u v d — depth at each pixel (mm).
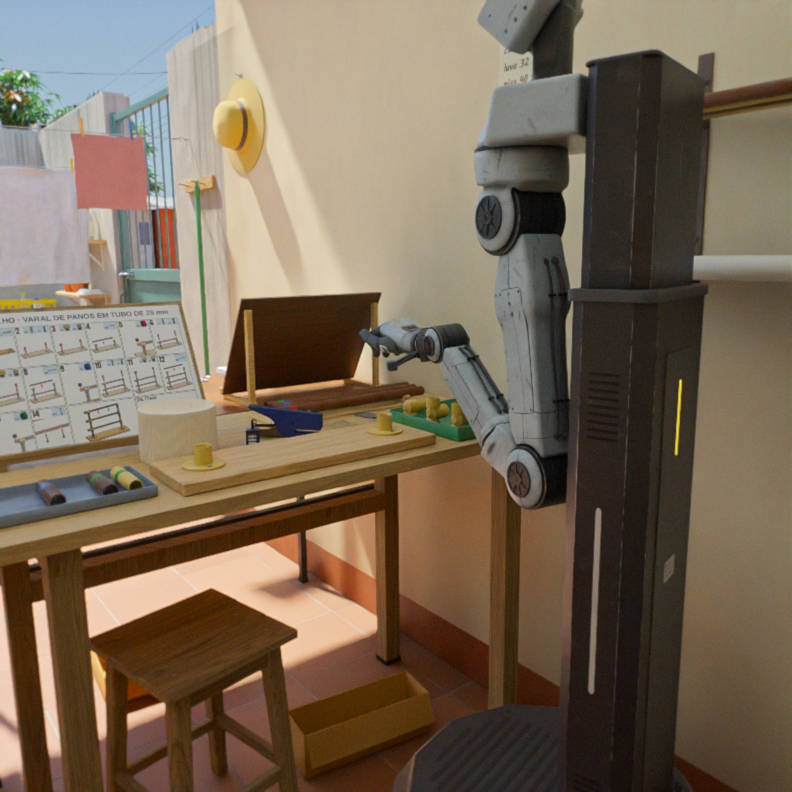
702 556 1452
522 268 1094
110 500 1150
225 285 3089
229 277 3048
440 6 1860
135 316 1593
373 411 1837
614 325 952
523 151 1064
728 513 1397
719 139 1326
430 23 1897
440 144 1921
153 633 1453
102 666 2149
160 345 1600
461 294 1924
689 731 1524
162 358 1592
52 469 1360
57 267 4161
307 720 1787
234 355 1947
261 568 2824
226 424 1712
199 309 3344
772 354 1295
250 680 2077
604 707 1045
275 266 2719
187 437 1372
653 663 1075
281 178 2607
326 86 2312
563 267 1116
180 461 1324
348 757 1731
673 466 1053
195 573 2786
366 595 2478
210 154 3055
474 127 1815
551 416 1116
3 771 1718
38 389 1432
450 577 2102
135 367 1553
